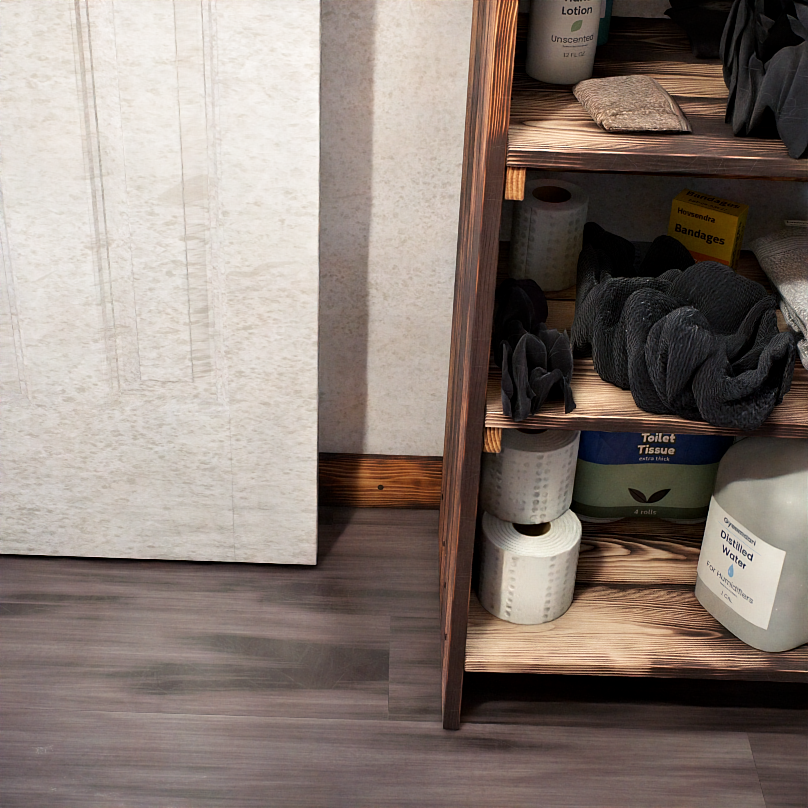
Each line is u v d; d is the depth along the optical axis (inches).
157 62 58.89
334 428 76.22
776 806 62.16
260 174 61.50
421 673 68.05
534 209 62.04
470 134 59.94
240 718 65.17
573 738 64.98
